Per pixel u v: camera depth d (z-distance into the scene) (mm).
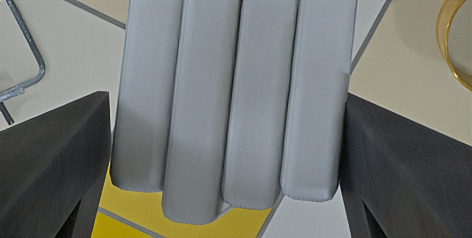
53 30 489
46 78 495
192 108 138
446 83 502
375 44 496
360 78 500
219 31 139
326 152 136
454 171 110
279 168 139
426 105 505
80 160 129
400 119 130
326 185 136
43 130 124
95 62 494
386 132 125
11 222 100
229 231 517
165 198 139
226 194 138
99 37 491
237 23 140
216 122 138
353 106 136
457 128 508
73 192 126
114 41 492
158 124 140
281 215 516
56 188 117
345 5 138
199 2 139
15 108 498
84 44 492
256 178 137
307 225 518
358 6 492
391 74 500
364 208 130
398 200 113
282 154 139
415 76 501
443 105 505
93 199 138
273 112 138
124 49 142
